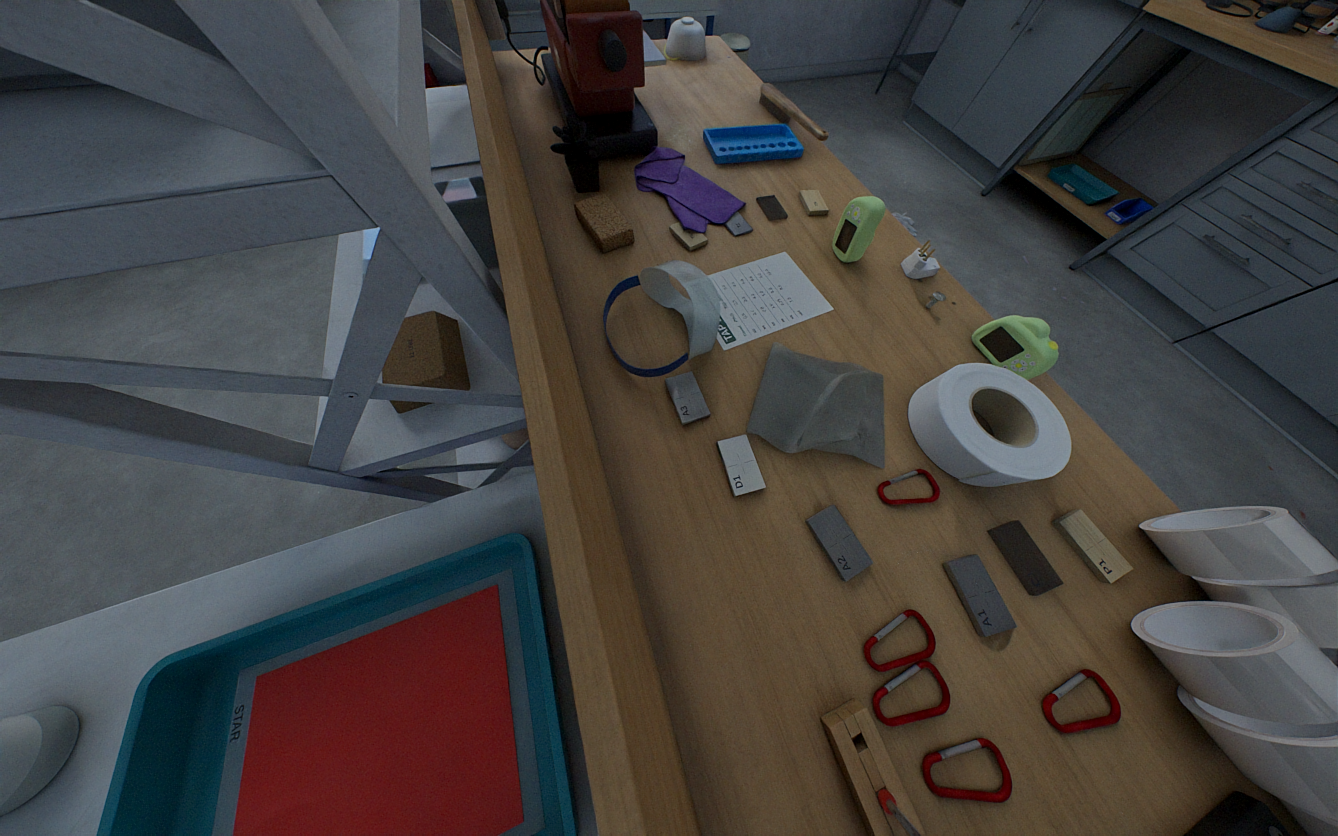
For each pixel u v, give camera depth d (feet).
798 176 2.182
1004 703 0.992
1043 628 1.085
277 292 5.114
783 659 1.011
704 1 5.522
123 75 0.404
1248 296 4.777
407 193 0.591
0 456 3.844
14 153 0.508
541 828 0.821
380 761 0.855
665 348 1.506
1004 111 6.618
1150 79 6.035
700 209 1.938
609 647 0.505
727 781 0.885
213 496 3.774
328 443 1.180
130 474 3.832
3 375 0.644
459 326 1.734
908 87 9.641
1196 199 4.924
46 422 0.733
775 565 1.127
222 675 0.917
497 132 1.204
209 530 3.620
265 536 3.623
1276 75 4.127
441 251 0.704
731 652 1.012
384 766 0.851
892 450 1.340
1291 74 4.045
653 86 2.641
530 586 0.951
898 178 7.465
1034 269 6.310
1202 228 4.948
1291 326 4.534
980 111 6.968
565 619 0.493
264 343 4.700
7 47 0.364
